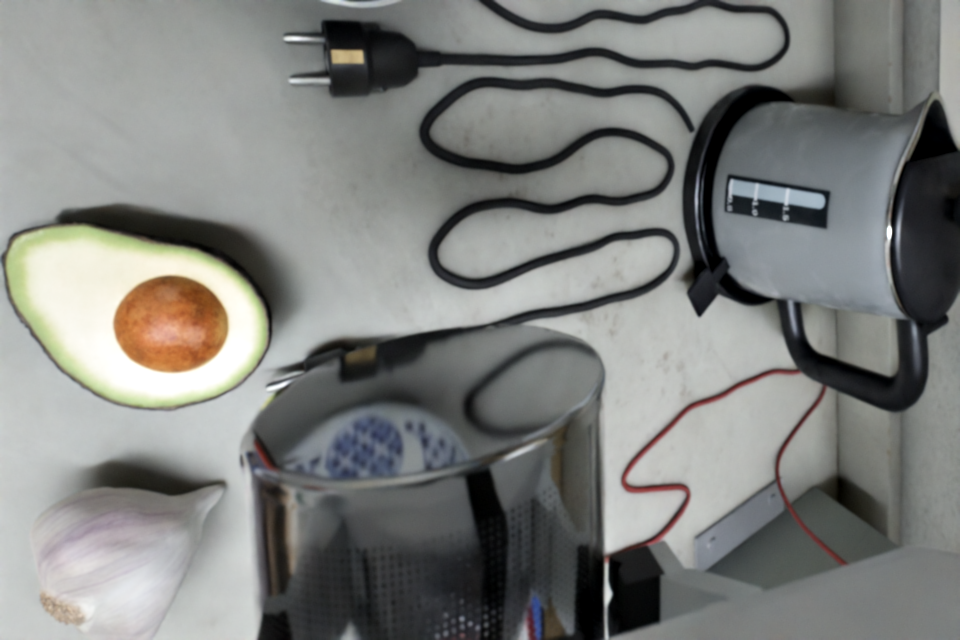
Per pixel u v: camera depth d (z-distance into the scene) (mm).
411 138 364
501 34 396
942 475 618
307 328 335
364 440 95
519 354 131
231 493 318
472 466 90
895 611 91
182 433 303
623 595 119
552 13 419
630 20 457
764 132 473
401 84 339
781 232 438
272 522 87
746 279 500
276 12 315
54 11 262
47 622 276
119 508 261
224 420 314
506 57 394
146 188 286
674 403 525
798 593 96
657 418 513
